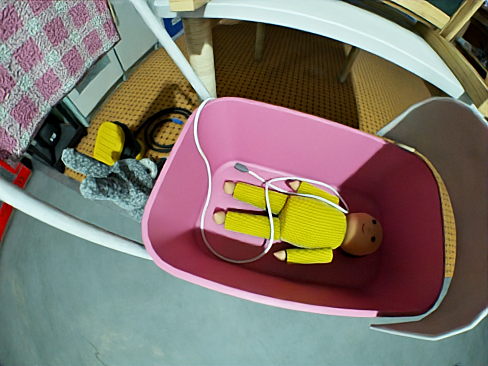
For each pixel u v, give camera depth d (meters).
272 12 0.175
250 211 0.363
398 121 0.223
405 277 0.227
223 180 0.390
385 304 0.184
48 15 0.081
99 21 0.138
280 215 0.314
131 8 0.660
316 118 0.268
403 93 0.906
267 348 0.399
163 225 0.237
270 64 0.923
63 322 0.374
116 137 0.527
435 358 0.292
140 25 0.776
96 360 0.336
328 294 0.226
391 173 0.298
